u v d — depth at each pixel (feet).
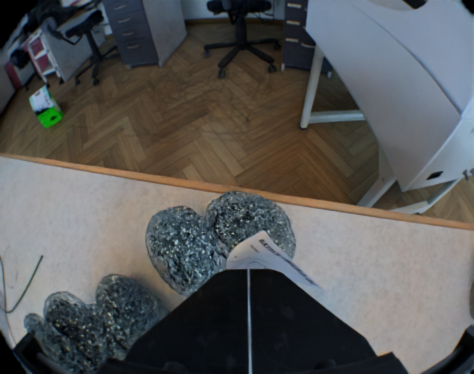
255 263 0.428
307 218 0.791
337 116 4.470
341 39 2.219
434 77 1.093
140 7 3.981
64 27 4.845
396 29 1.273
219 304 0.265
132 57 5.489
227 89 5.204
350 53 2.145
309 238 0.760
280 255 0.612
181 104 5.051
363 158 4.246
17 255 0.723
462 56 0.723
